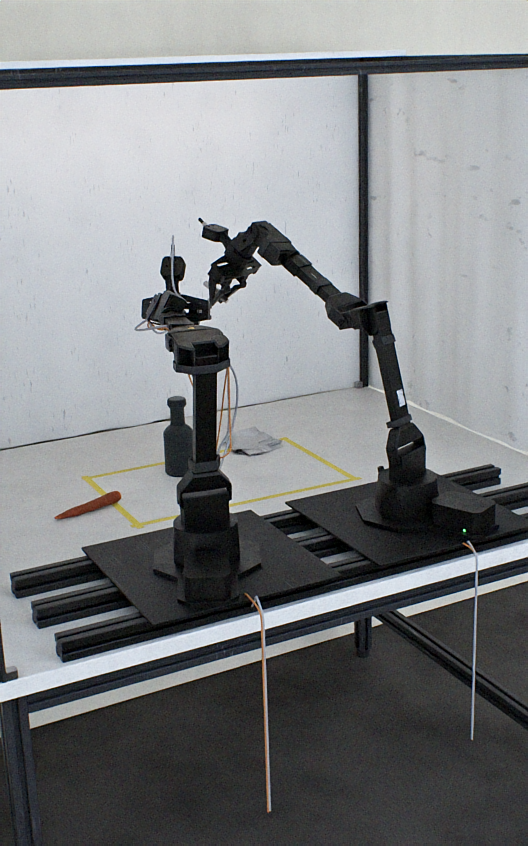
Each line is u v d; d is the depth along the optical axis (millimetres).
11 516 2596
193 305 2476
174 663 2068
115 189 3008
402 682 3591
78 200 2976
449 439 3018
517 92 2704
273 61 3088
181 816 2991
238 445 2960
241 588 2110
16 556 2387
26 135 2860
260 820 2966
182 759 3232
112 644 1994
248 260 2527
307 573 2163
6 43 2860
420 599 2297
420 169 3102
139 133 3003
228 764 3204
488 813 2967
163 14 3032
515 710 3023
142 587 2126
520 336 2846
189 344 2038
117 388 3158
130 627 2002
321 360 3447
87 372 3111
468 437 3029
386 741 3288
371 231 3370
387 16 3352
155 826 2955
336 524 2381
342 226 3348
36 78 1674
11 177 2871
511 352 2885
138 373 3171
